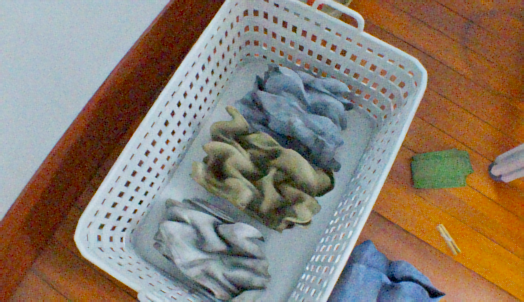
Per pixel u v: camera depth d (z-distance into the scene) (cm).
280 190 73.8
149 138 65.7
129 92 78.9
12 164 60.4
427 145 87.0
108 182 59.0
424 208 83.2
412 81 68.1
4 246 66.7
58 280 78.3
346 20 95.6
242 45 84.6
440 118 88.8
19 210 66.5
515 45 94.7
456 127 88.3
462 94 90.6
